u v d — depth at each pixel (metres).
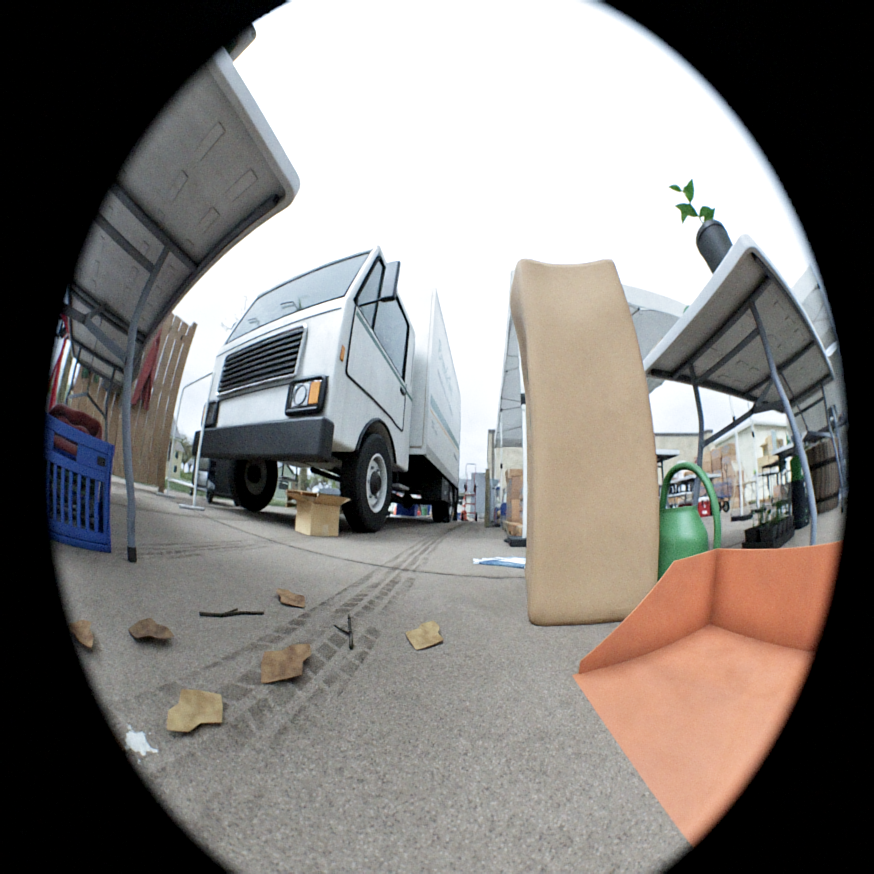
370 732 0.179
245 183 0.255
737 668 0.099
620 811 0.056
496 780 0.129
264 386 1.704
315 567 0.789
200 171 0.157
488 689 0.268
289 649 0.268
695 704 0.110
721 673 0.118
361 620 0.454
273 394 1.669
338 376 1.621
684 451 9.461
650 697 0.166
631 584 0.404
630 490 0.440
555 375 0.522
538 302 0.563
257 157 0.218
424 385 3.618
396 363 3.211
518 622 0.485
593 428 0.484
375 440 2.269
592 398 0.494
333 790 0.100
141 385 1.194
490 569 1.033
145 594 0.180
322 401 1.524
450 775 0.137
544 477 0.500
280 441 1.488
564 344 0.527
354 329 1.778
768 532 0.351
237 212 0.311
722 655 0.145
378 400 2.303
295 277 2.288
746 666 0.086
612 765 0.107
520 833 0.072
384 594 0.637
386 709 0.219
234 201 0.281
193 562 0.439
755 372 0.507
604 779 0.096
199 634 0.205
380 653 0.343
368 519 2.124
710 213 0.278
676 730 0.098
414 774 0.136
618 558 0.427
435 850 0.064
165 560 0.348
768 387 0.380
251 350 1.789
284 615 0.387
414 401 3.603
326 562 0.892
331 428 1.536
